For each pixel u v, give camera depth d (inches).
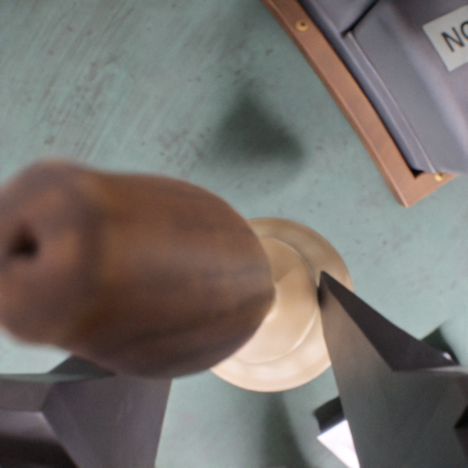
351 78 7.08
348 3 4.93
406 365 3.05
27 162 7.65
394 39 4.64
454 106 4.84
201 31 6.95
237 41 7.11
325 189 8.48
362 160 8.27
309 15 6.95
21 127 7.31
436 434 2.33
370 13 4.71
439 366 3.02
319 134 8.01
